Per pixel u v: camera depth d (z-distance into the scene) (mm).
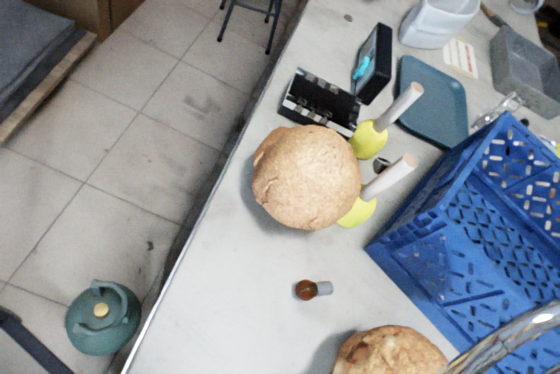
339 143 350
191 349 323
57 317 1082
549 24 3014
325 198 340
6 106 1206
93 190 1302
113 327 865
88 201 1277
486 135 435
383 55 546
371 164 519
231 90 1777
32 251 1142
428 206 380
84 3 1474
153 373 304
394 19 753
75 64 1532
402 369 271
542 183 653
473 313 455
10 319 931
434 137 597
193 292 347
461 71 743
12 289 1076
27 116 1234
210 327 337
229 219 398
